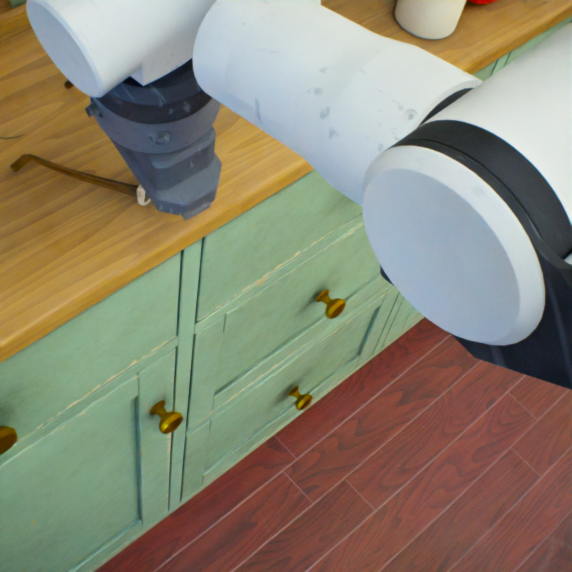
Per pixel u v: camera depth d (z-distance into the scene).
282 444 1.545
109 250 0.691
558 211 0.258
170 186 0.617
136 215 0.714
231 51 0.389
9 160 0.732
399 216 0.288
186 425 1.117
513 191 0.254
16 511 0.936
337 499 1.497
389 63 0.347
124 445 1.026
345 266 1.130
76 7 0.420
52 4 0.420
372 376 1.646
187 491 1.331
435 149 0.264
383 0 0.919
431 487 1.529
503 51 0.915
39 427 0.814
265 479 1.503
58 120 0.764
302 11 0.382
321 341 1.265
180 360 0.944
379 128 0.338
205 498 1.470
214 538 1.432
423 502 1.511
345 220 0.995
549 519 1.518
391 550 1.455
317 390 1.448
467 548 1.471
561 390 1.676
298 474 1.515
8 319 0.644
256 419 1.341
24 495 0.921
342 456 1.545
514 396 1.656
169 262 0.769
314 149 0.366
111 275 0.678
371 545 1.456
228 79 0.395
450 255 0.278
